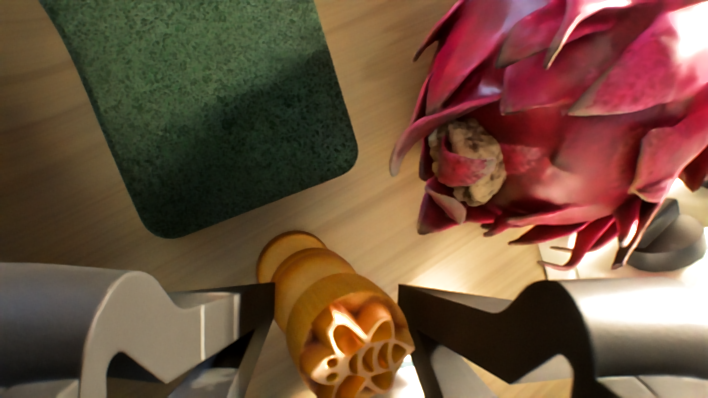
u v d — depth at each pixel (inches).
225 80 4.05
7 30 4.24
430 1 6.26
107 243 4.89
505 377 2.23
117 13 3.56
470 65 4.16
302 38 4.31
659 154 3.63
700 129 3.81
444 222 5.34
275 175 4.39
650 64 3.39
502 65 3.51
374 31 5.95
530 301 2.04
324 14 5.61
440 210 5.44
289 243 5.56
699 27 3.49
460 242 7.18
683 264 6.64
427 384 3.45
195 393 2.96
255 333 3.68
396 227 6.59
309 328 3.34
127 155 3.78
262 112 4.25
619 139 3.79
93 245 4.82
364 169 6.20
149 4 3.66
